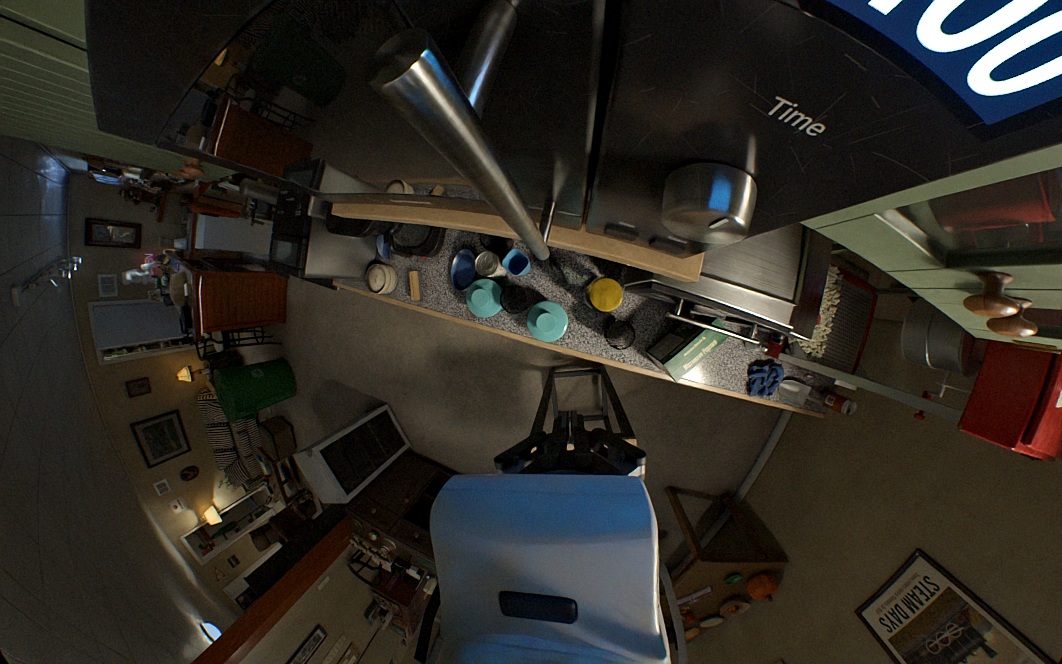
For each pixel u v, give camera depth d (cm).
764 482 127.4
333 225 45.9
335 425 226.5
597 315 68.3
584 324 69.4
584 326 69.5
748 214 6.8
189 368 191.0
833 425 89.9
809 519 80.3
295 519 275.7
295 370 231.9
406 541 114.1
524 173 12.7
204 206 41.8
